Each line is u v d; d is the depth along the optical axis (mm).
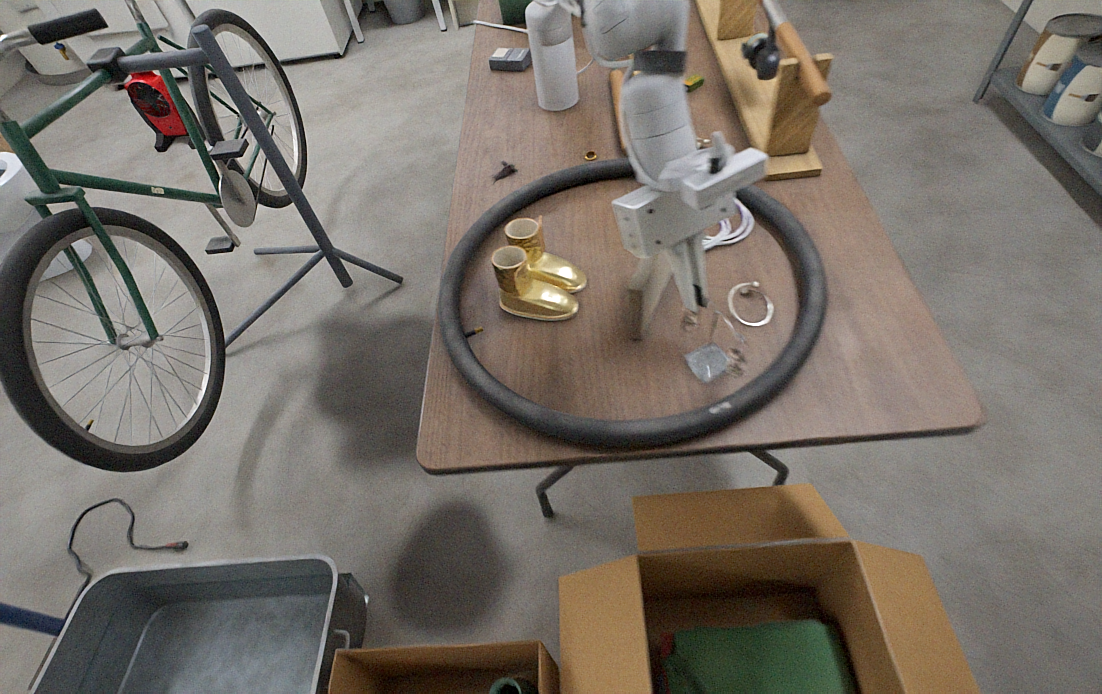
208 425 1831
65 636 1242
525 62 1429
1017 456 1456
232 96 1522
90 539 1640
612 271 977
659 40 609
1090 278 1752
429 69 3087
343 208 2434
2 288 1151
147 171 2811
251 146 2836
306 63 3317
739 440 763
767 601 1322
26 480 1791
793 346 802
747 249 969
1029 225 1907
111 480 1751
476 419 834
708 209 707
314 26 3133
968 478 1437
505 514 1531
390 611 1416
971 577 1305
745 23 1337
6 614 1314
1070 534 1336
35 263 1207
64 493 1744
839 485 1466
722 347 856
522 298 910
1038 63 2064
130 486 1730
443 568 1464
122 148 2974
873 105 2406
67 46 3404
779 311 883
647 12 575
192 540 1598
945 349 807
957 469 1454
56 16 3059
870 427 751
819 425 762
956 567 1320
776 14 1057
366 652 1114
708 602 1336
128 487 1729
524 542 1479
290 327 2049
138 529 1639
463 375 857
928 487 1436
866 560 1047
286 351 1981
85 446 1275
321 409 1814
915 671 951
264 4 3045
